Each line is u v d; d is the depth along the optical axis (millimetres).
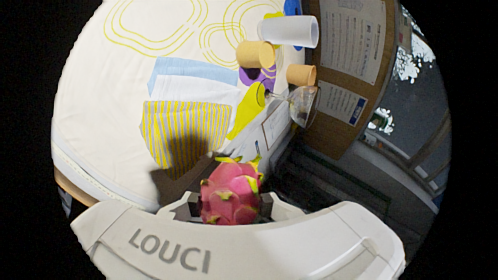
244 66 206
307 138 934
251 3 133
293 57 340
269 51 179
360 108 438
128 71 72
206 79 154
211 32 129
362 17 132
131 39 51
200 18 102
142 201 143
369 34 168
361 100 408
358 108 448
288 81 369
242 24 155
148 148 133
